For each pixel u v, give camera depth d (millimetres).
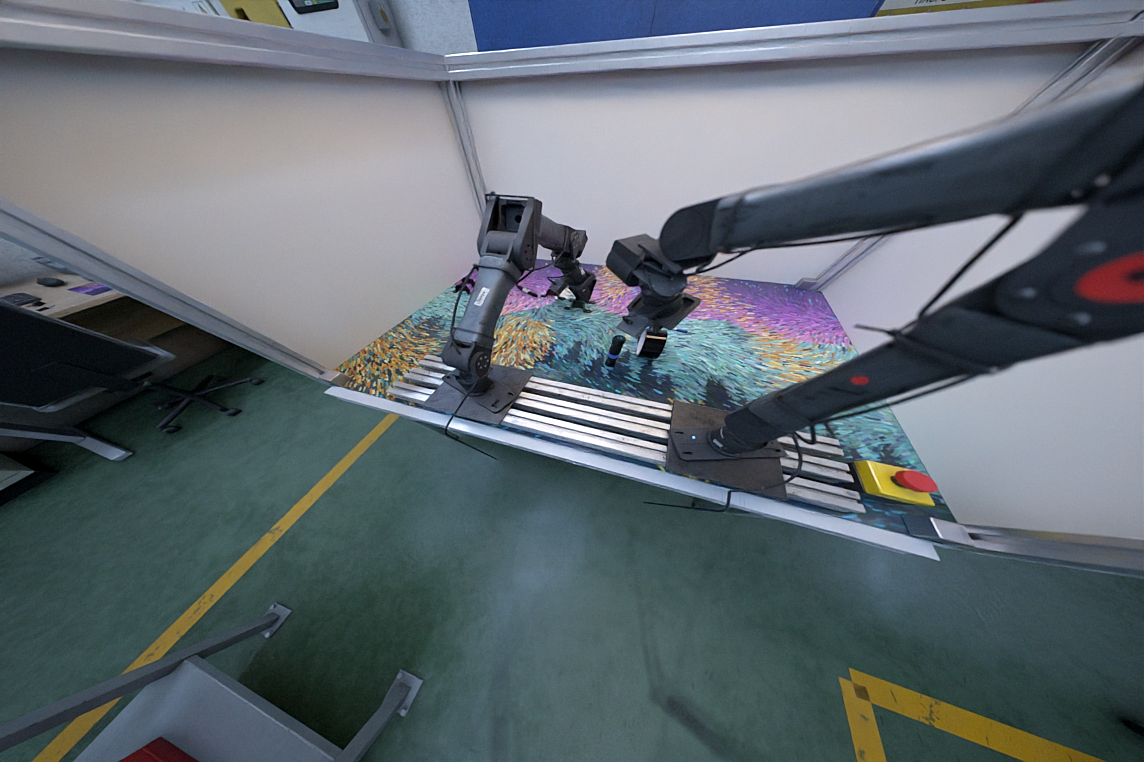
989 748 637
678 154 632
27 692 737
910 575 871
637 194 735
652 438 455
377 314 674
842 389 210
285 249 461
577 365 608
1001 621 790
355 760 531
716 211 206
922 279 532
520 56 537
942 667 729
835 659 744
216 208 375
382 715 627
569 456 453
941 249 518
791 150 573
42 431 1192
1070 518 288
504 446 1240
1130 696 687
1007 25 381
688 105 555
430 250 761
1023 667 726
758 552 925
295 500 1088
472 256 949
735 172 633
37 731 452
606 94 573
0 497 1094
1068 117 95
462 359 390
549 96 601
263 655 777
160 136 317
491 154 745
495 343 673
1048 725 659
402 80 539
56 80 257
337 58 414
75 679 752
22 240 253
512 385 514
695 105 552
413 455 1218
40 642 808
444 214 763
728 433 355
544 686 722
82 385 971
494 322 412
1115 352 298
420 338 695
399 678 731
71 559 960
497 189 832
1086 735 647
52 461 1241
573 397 499
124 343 1020
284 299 485
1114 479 272
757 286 847
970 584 851
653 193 722
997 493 342
